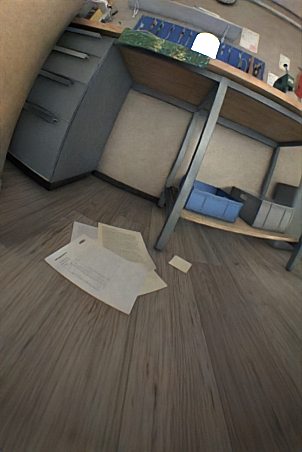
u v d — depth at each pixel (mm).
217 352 166
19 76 370
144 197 1240
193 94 1098
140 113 1351
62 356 98
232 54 1469
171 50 674
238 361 141
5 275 182
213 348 177
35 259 280
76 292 251
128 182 1262
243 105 928
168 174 1282
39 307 164
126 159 1290
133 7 1513
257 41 1511
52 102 684
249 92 725
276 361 129
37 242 343
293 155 1333
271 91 672
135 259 488
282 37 1547
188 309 304
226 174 1293
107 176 1256
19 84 385
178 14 1424
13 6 251
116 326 198
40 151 646
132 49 742
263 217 753
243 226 728
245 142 1339
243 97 836
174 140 1325
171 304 315
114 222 707
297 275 529
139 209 996
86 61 721
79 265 347
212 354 161
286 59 1495
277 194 1154
